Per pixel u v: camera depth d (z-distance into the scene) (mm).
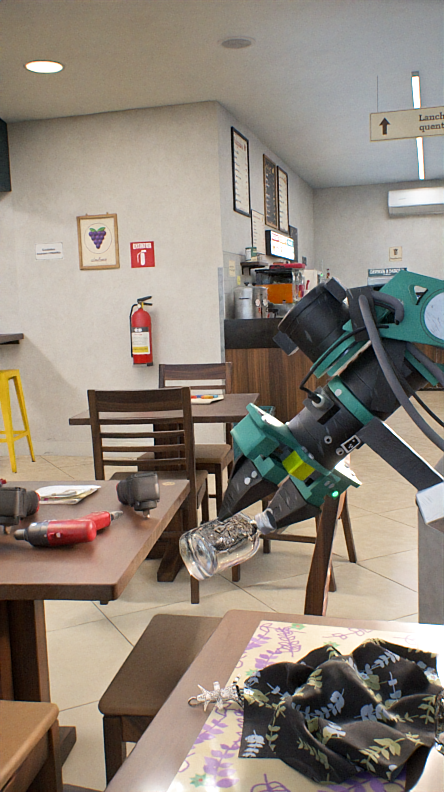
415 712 860
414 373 608
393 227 10256
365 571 3450
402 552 3688
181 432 3092
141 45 4487
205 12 4017
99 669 2608
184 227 5939
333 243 10489
